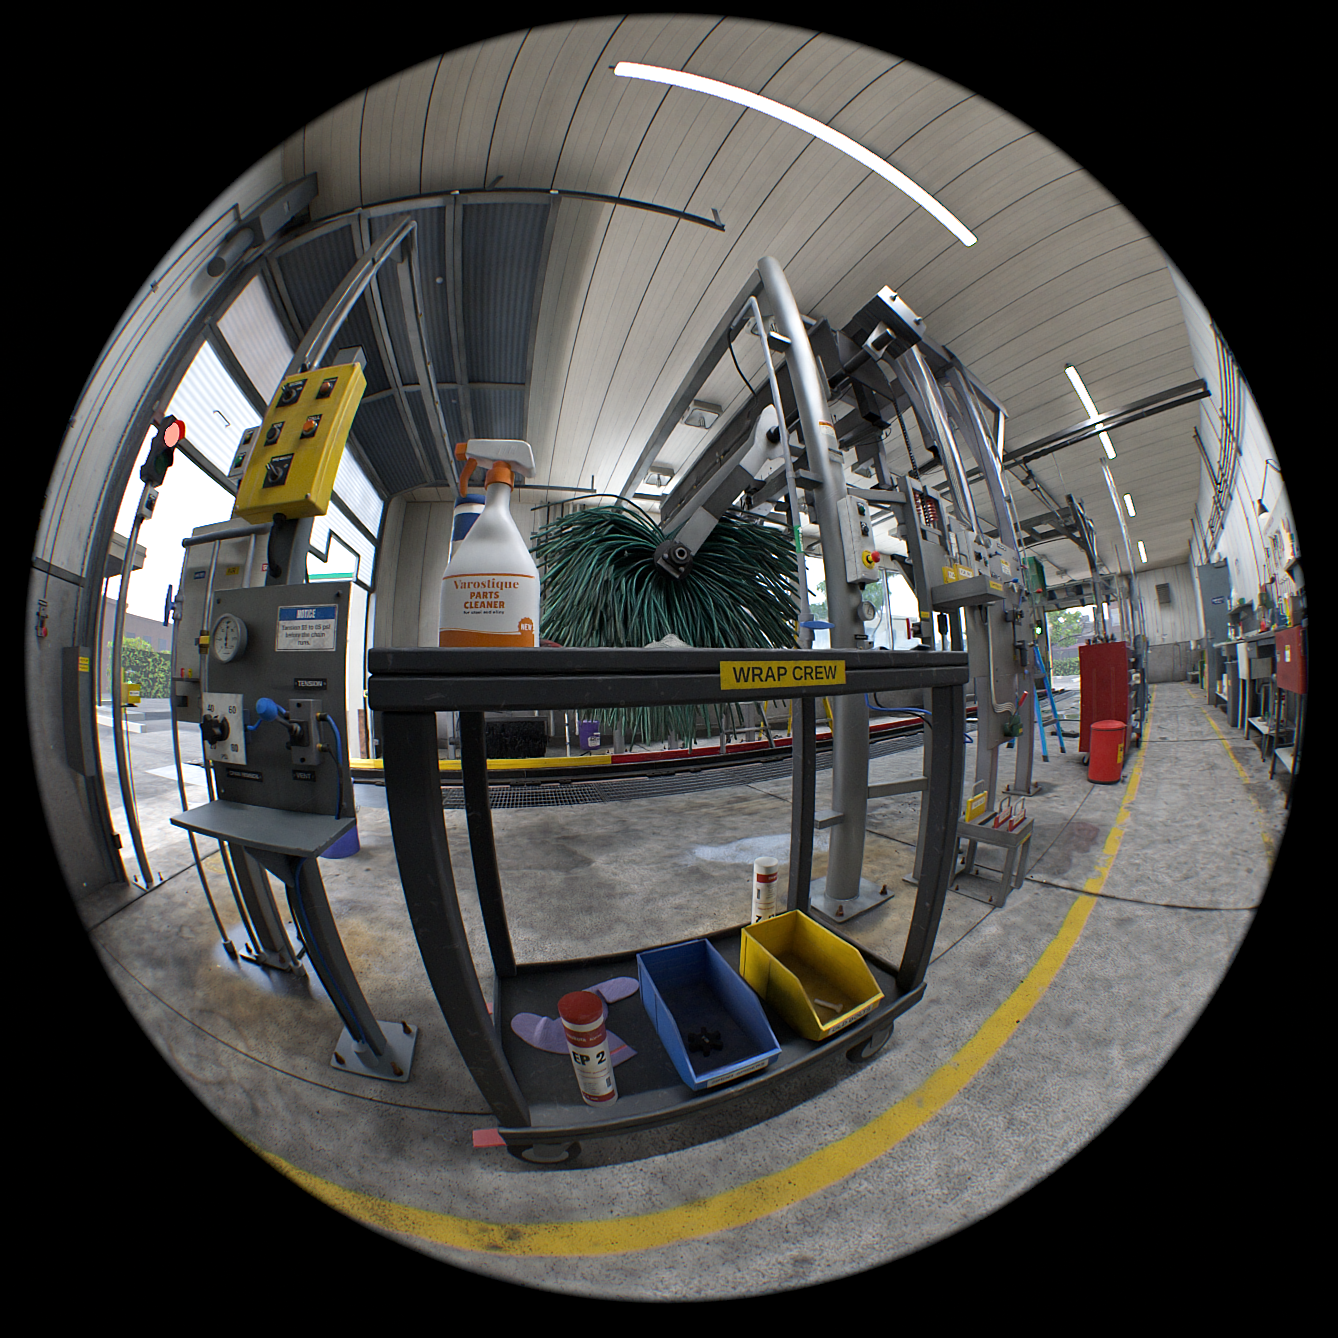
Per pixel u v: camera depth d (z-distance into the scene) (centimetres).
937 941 81.4
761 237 152.5
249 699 41.4
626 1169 25.5
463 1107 33.8
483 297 173.2
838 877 119.7
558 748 520.3
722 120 61.1
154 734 230.5
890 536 695.1
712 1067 40.1
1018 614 164.9
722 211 133.7
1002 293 131.5
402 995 63.0
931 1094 29.9
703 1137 33.6
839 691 41.3
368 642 381.6
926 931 48.2
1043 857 102.8
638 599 168.3
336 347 158.0
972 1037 40.2
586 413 357.0
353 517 306.1
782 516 577.4
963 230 90.7
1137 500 305.3
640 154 89.0
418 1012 58.8
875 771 309.1
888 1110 30.4
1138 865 58.6
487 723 394.9
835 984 56.6
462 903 119.7
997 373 222.0
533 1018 50.6
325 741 46.7
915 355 176.3
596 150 83.1
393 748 27.0
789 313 134.8
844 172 84.6
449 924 26.8
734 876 151.3
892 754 369.9
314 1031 35.7
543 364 276.8
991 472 196.9
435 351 211.9
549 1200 15.3
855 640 123.8
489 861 62.5
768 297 143.7
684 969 62.5
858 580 120.5
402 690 27.0
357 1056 33.8
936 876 49.2
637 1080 37.8
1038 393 221.3
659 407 354.5
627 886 145.5
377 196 65.9
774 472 448.8
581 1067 32.3
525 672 30.8
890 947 86.0
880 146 54.0
